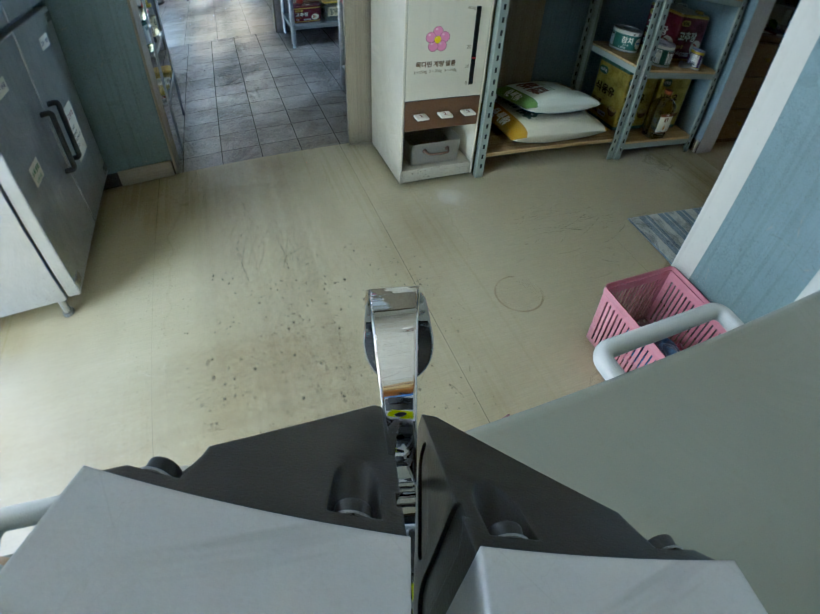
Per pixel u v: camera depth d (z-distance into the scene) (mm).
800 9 793
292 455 74
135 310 1479
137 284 1564
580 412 281
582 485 248
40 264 1239
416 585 82
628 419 278
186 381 1299
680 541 224
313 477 68
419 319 128
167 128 1967
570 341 1454
